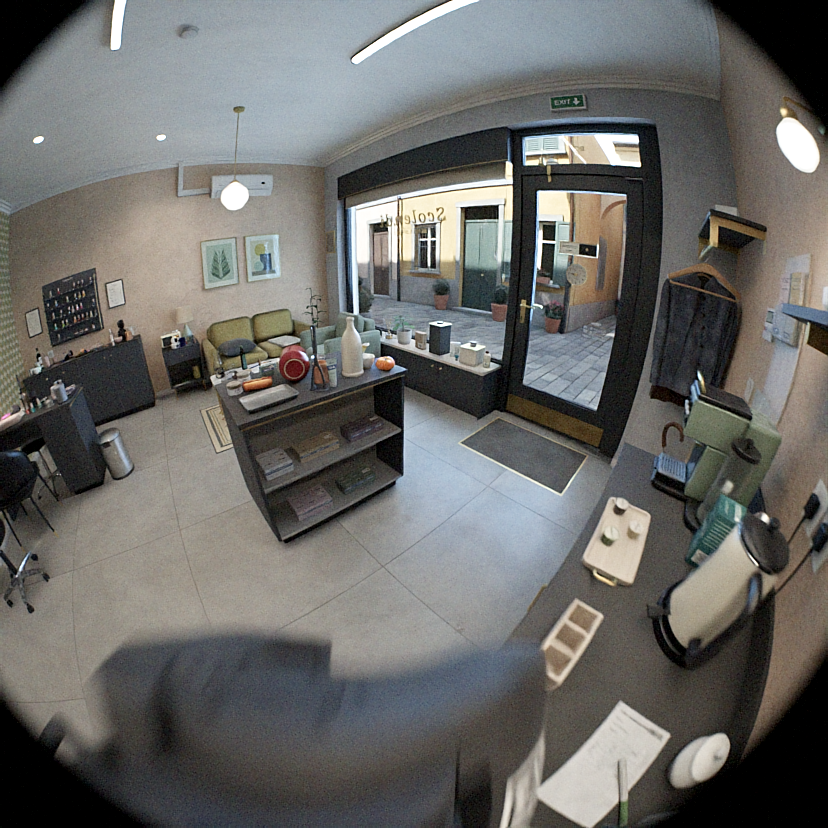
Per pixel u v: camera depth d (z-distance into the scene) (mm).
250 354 3229
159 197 2358
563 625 296
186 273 2972
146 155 1826
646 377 1657
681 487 526
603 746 134
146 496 1647
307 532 1568
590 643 295
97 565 1020
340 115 2150
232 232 3179
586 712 195
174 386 3022
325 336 3556
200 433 2464
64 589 758
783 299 363
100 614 762
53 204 1359
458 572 1340
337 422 1759
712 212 638
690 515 450
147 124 1282
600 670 249
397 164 2708
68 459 1368
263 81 1317
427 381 3099
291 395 1280
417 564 1396
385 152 2739
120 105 827
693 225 1084
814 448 187
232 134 2108
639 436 1781
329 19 760
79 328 2170
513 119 1668
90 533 1203
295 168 3353
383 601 1199
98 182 1703
